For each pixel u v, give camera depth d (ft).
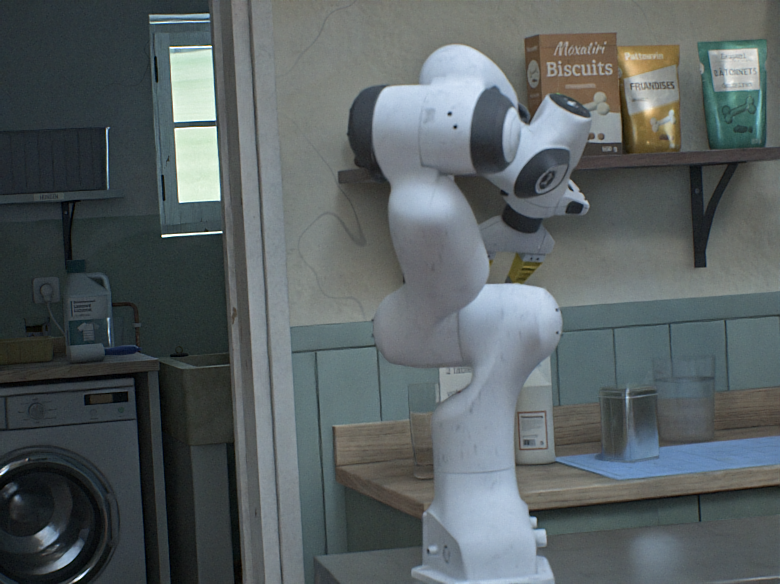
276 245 11.049
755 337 11.972
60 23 20.343
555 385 11.602
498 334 8.507
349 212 11.235
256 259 11.058
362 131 7.983
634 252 11.759
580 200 9.633
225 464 19.277
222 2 11.191
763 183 11.991
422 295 8.281
